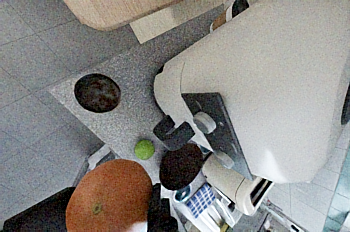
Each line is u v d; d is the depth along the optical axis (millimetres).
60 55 847
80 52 897
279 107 89
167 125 302
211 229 641
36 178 915
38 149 888
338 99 97
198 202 525
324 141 112
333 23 73
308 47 75
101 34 937
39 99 839
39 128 868
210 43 132
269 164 130
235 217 775
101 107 273
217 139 170
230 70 103
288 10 81
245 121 110
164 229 54
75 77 242
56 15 800
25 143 847
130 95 301
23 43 754
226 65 105
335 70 80
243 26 102
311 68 76
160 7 309
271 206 883
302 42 76
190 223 1922
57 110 897
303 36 76
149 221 63
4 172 824
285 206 891
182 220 1898
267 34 84
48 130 894
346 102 115
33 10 748
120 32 996
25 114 819
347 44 80
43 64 815
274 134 104
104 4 250
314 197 612
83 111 259
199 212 540
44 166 924
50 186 968
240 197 336
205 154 493
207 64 125
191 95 140
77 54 891
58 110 900
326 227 685
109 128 292
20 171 863
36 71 805
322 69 76
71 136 971
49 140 908
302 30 76
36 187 925
